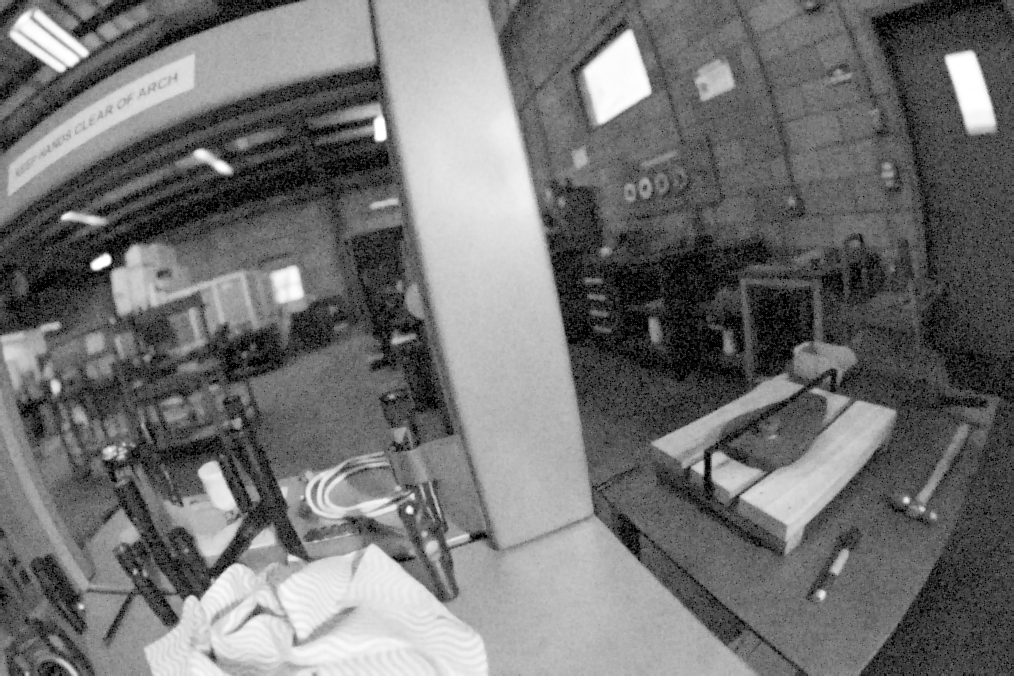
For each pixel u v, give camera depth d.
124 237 8.725
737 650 0.580
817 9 1.284
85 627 0.189
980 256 0.942
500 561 0.372
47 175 0.204
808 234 1.989
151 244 9.741
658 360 2.829
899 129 1.159
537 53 4.550
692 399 2.338
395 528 0.444
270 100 0.299
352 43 0.293
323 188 10.273
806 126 1.743
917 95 1.035
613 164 3.862
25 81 1.598
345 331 10.609
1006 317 0.813
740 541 0.501
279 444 3.026
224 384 3.202
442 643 0.269
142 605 0.274
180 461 2.861
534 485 0.385
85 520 1.244
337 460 2.564
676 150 2.911
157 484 2.376
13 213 0.188
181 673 0.191
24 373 4.964
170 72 0.241
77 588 0.244
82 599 0.238
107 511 1.383
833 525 0.436
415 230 0.331
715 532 0.543
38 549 0.205
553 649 0.248
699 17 2.131
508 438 0.372
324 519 0.497
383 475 0.611
